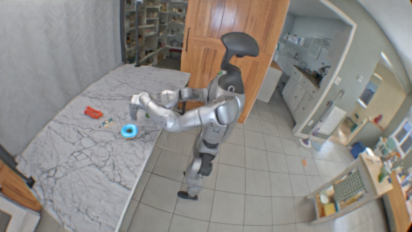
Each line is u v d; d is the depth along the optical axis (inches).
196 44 57.03
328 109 58.39
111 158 21.51
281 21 41.81
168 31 136.18
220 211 41.22
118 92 37.53
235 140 69.88
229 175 53.76
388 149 34.48
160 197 42.54
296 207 41.33
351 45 34.73
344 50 38.26
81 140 22.41
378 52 26.04
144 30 88.30
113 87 39.27
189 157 58.42
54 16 15.36
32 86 15.92
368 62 33.57
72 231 9.25
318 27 83.97
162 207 39.72
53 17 15.23
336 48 55.57
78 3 20.44
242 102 17.80
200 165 26.78
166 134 66.38
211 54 59.18
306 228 32.41
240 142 69.21
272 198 45.73
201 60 61.97
